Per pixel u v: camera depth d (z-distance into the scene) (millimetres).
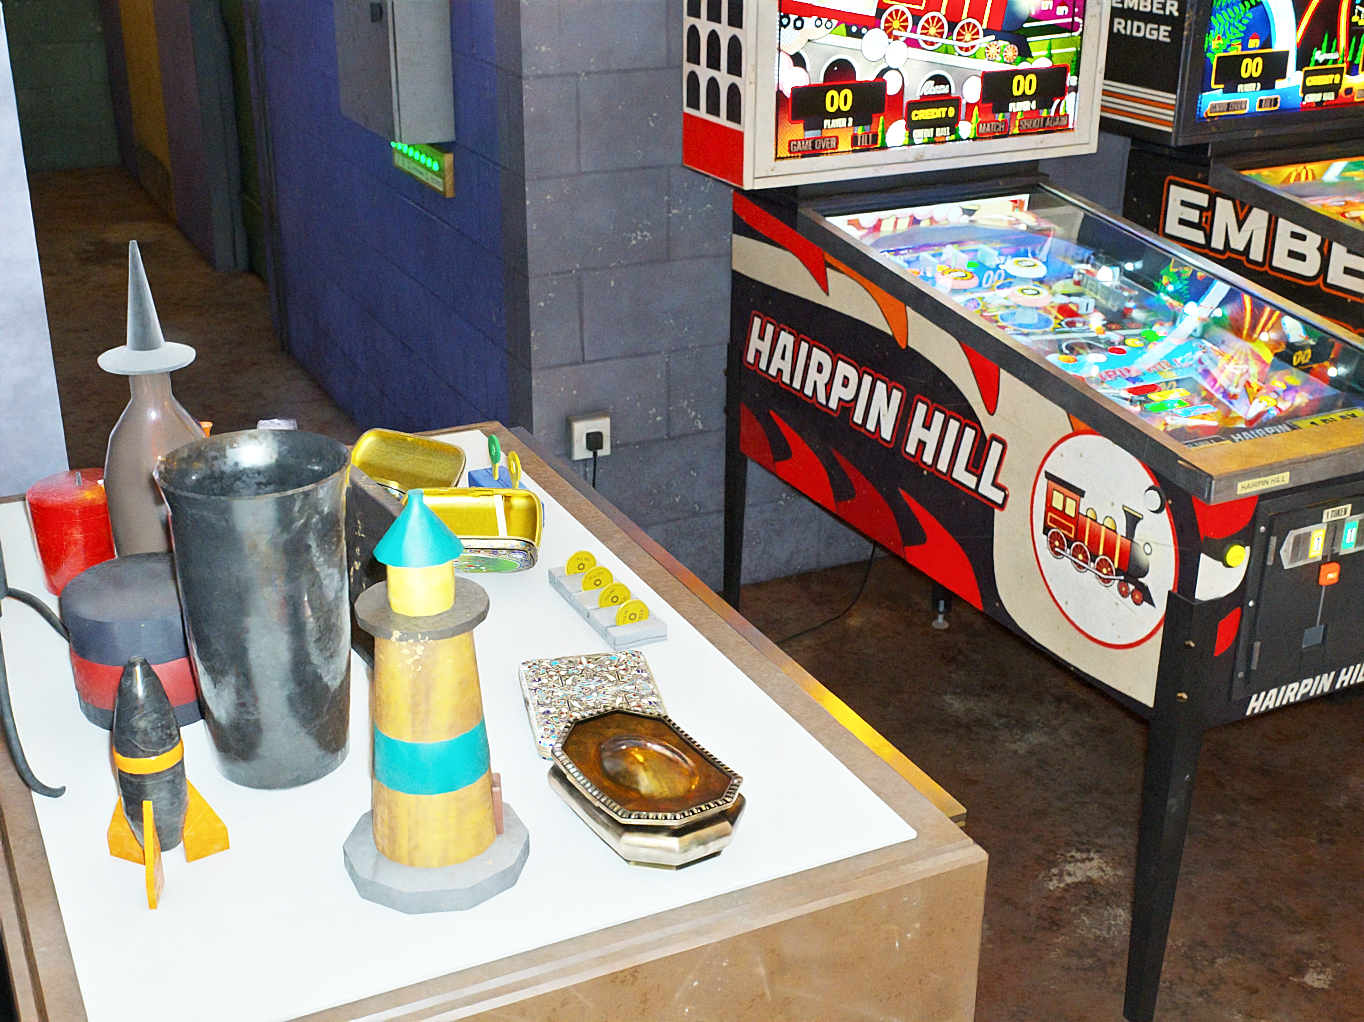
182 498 903
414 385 4416
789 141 2970
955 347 2668
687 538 3922
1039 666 3674
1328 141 3566
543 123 3410
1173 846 2435
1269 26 3354
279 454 991
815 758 1021
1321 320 2708
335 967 837
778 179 2985
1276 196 3270
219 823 922
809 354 3077
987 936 2805
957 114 3111
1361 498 2343
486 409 3911
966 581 2753
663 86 3496
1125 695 2442
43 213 7562
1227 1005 2648
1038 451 2524
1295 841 3064
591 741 972
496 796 901
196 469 971
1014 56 3124
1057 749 3355
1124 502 2370
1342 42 3460
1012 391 2556
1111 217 3092
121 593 1038
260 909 880
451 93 3747
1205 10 3265
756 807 971
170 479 947
